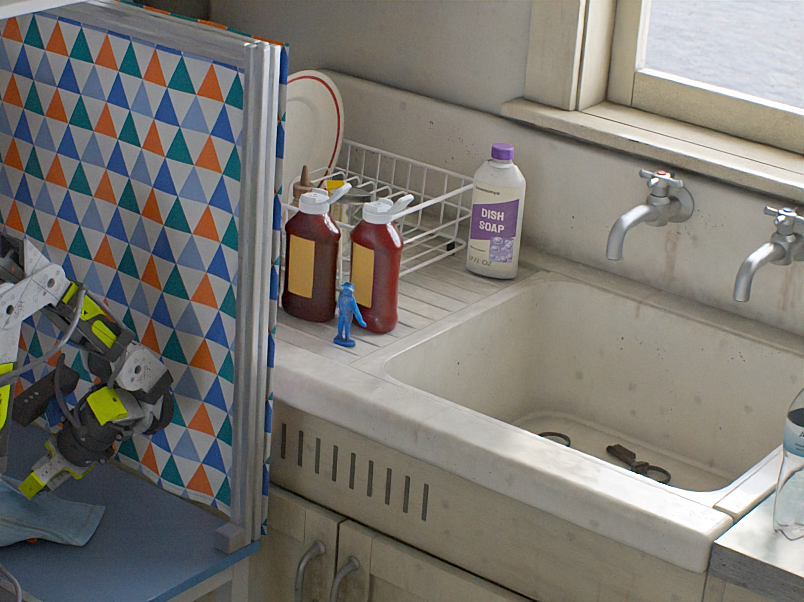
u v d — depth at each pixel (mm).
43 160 2373
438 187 2819
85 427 2150
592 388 2653
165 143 2213
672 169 2558
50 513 2295
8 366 1949
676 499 2029
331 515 2374
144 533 2289
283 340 2367
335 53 2918
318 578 2411
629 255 2633
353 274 2425
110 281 2364
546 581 2186
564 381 2677
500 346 2568
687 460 2576
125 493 2381
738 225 2504
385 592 2350
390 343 2405
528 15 2665
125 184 2289
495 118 2727
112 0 2190
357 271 2416
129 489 2392
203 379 2303
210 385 2300
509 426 2183
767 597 1930
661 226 2506
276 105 2063
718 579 2027
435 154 2804
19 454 2459
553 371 2674
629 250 2631
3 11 2075
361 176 2794
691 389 2549
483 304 2534
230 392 2274
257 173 2076
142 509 2345
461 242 2702
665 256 2594
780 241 2385
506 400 2619
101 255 2360
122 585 2171
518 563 2206
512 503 2185
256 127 2056
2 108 2404
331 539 2373
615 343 2611
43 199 2395
